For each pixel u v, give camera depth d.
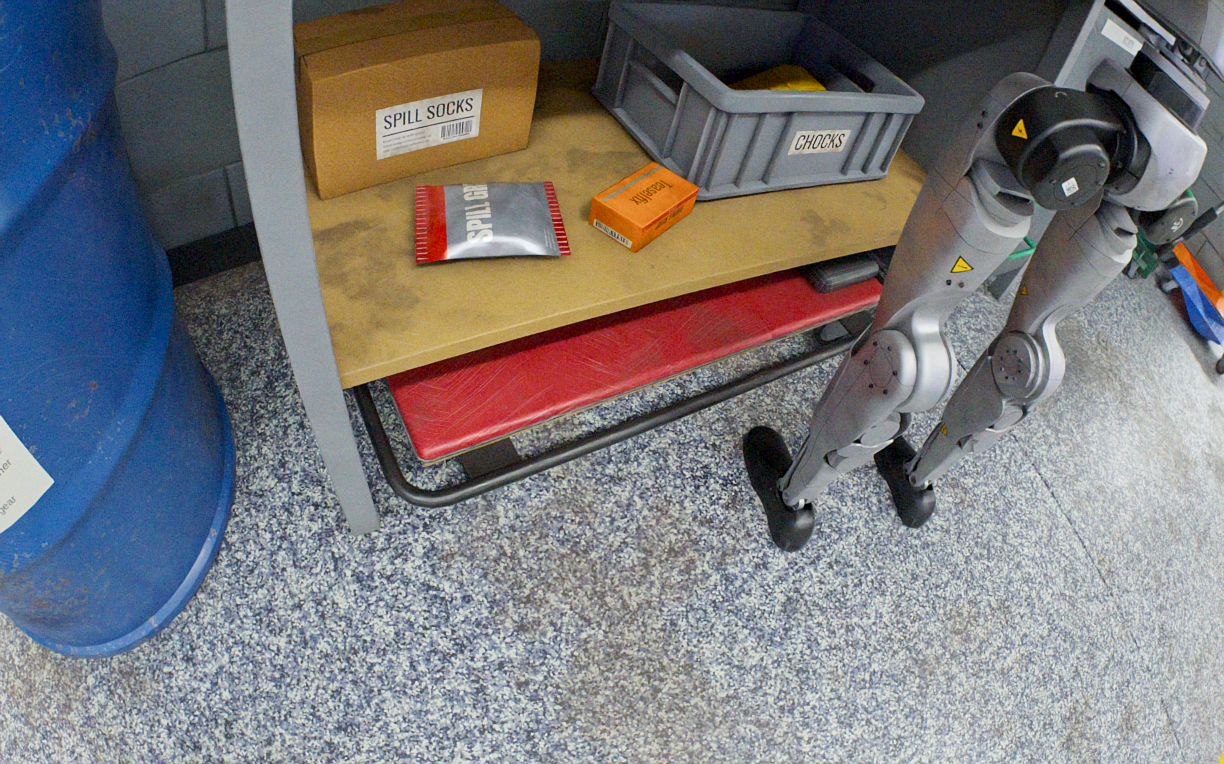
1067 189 0.416
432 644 0.735
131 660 0.596
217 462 0.744
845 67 1.098
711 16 0.882
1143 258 1.712
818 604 0.863
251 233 0.978
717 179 0.791
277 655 0.672
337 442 0.618
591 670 0.756
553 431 0.952
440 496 0.736
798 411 1.063
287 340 0.477
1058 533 1.018
